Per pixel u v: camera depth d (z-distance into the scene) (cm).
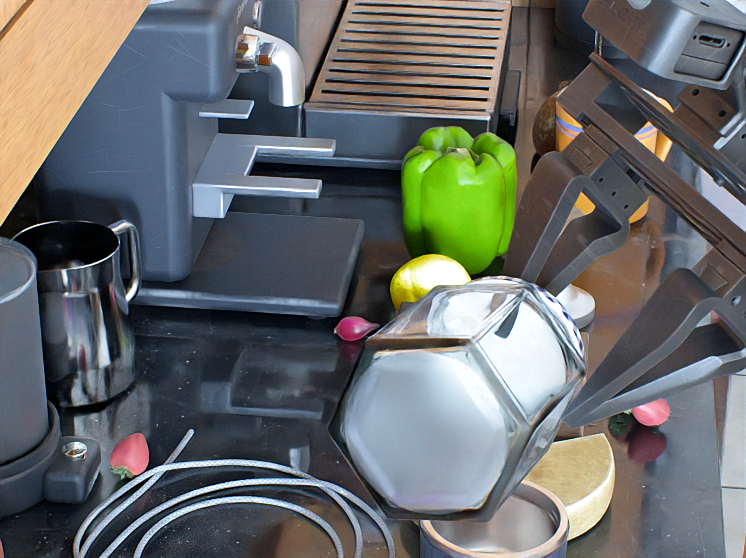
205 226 147.2
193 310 144.5
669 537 119.1
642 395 74.3
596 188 77.2
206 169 143.3
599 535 119.2
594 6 68.5
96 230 133.7
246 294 142.6
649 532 119.5
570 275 79.0
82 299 128.9
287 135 164.6
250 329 142.0
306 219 153.7
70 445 122.8
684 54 67.0
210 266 146.3
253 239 150.5
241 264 146.8
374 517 120.3
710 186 215.7
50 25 73.6
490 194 145.3
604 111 77.8
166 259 142.0
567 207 76.7
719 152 71.8
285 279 144.7
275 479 123.8
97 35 80.6
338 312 141.9
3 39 67.9
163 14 133.8
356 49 175.5
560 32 193.7
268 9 159.6
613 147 76.7
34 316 118.1
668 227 157.3
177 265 142.3
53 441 121.7
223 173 142.7
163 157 138.2
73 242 134.6
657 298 72.0
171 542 118.3
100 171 139.3
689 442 128.7
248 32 139.8
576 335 76.3
